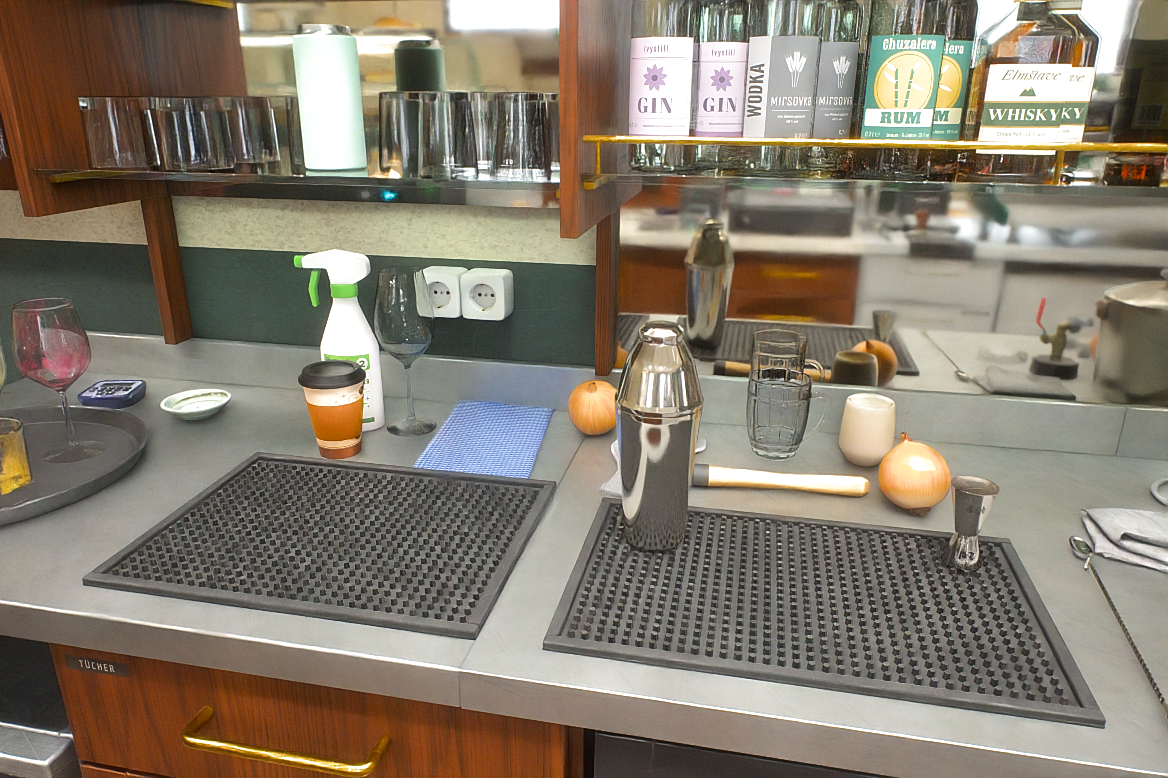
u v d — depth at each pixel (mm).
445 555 853
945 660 701
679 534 859
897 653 705
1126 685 677
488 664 698
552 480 1030
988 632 733
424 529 896
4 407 1259
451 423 1190
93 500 974
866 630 731
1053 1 898
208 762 811
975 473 1054
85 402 1245
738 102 979
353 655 711
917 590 800
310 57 976
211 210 1287
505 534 892
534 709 688
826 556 847
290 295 1307
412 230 1228
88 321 1405
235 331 1350
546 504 956
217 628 743
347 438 1077
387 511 940
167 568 819
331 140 1007
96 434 1147
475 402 1272
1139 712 647
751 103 881
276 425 1196
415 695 710
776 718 641
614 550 856
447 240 1222
